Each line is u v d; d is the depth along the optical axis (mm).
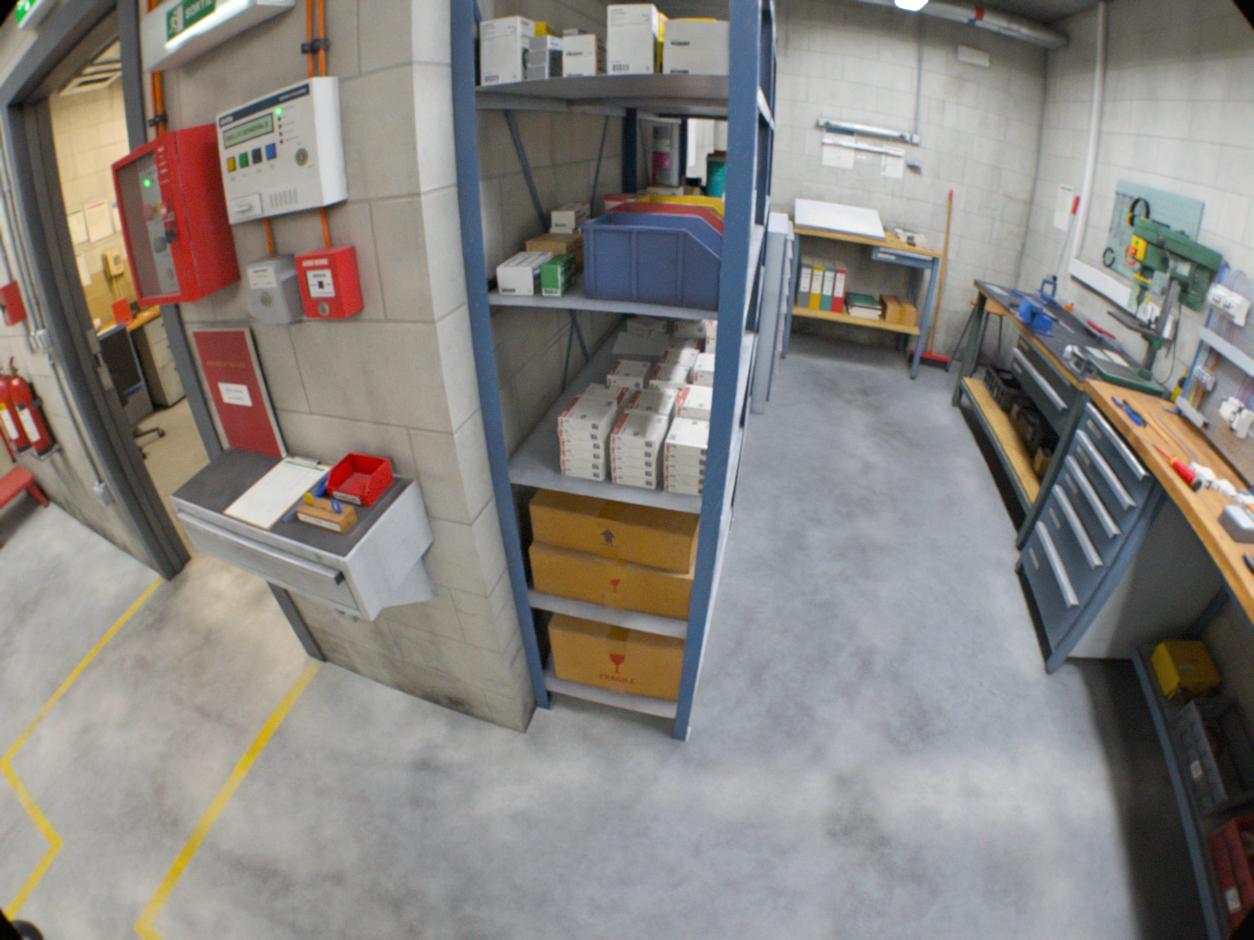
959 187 3149
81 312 1273
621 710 1554
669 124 2094
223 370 962
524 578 1226
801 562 2075
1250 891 465
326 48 571
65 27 546
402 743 1416
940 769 1298
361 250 761
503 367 1059
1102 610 1346
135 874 842
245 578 1926
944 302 3654
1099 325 2237
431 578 1155
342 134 655
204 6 466
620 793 1326
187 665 1524
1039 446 2228
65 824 866
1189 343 1458
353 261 764
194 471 2574
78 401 1342
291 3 524
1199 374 1130
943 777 1274
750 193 677
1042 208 2841
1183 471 955
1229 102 909
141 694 1372
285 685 1532
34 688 1231
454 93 682
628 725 1510
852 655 1692
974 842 1079
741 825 1233
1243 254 1049
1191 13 922
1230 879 547
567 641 1394
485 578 1115
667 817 1264
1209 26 856
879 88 2943
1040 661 1565
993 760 1285
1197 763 863
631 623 1240
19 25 500
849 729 1458
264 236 787
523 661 1398
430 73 620
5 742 990
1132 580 1253
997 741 1338
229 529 898
